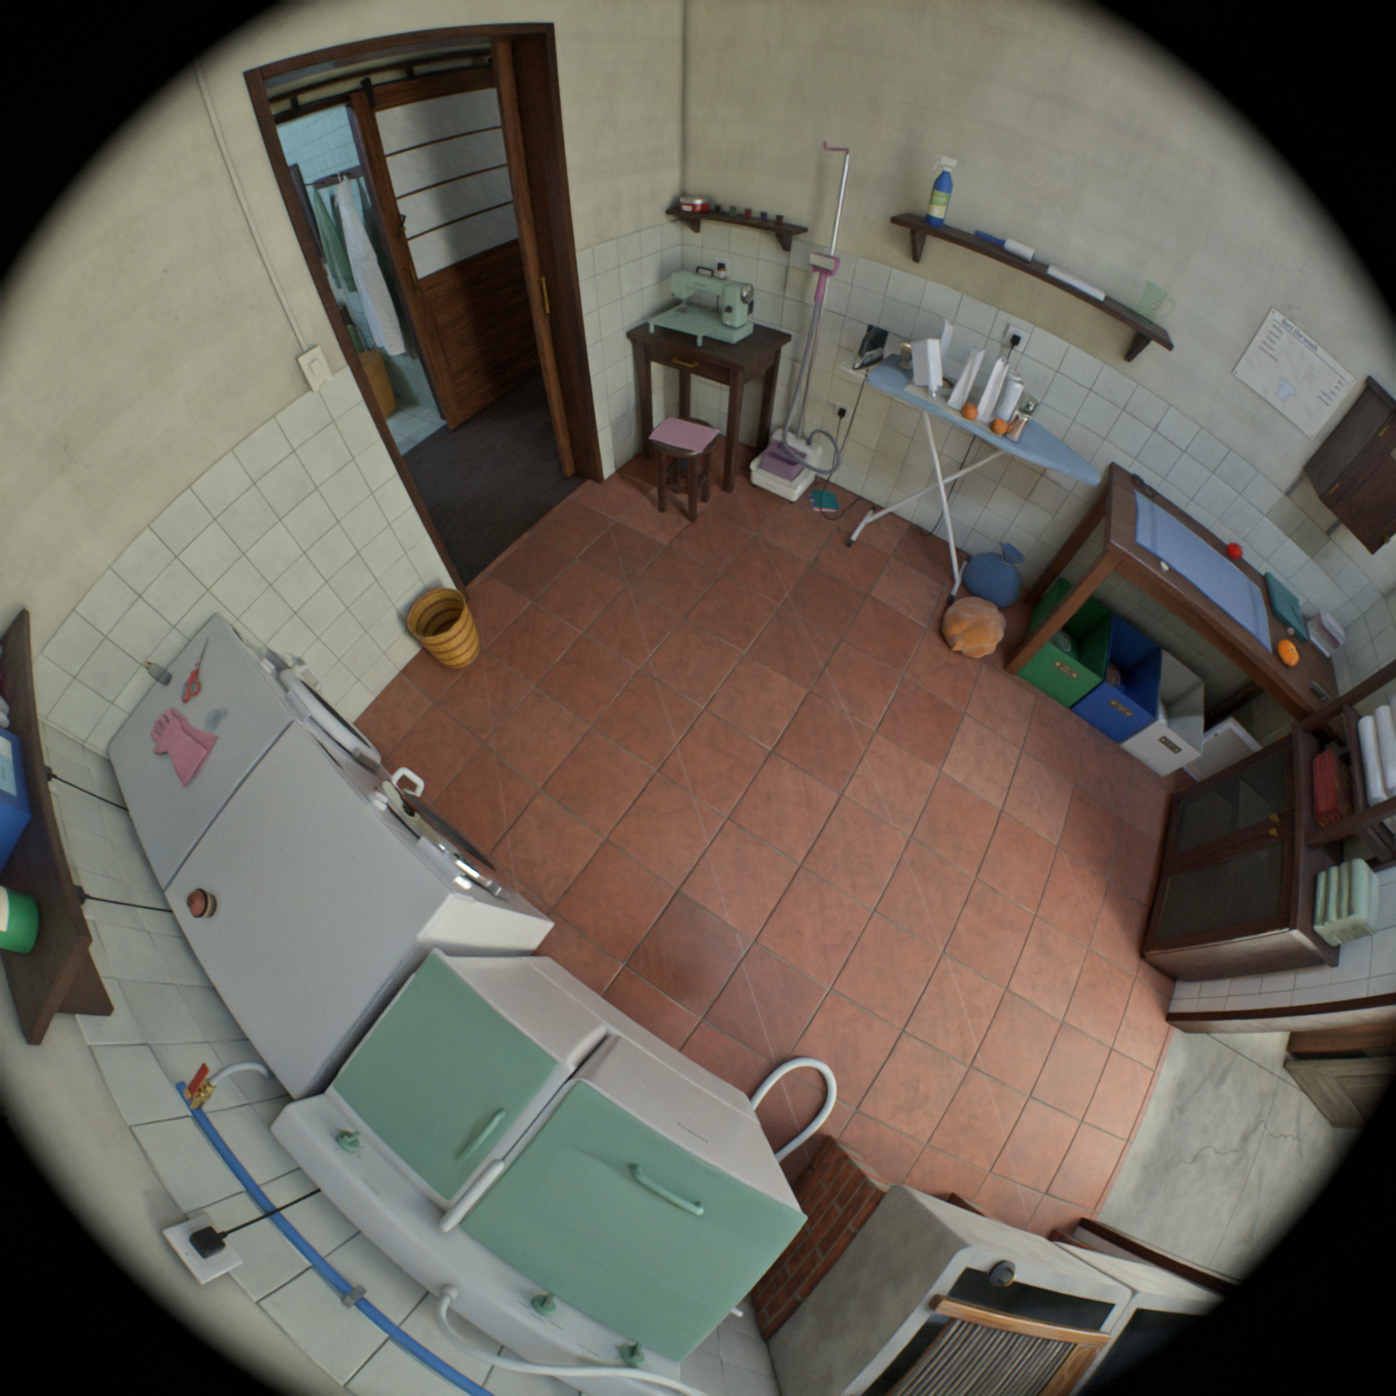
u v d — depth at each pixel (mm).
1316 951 724
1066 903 1592
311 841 867
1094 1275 465
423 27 542
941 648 2120
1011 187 1040
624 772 1847
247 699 1015
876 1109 1298
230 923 769
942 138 1026
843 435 2338
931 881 1659
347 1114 622
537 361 3096
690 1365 507
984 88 797
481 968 880
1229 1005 1050
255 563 1213
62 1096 241
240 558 1158
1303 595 1219
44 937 313
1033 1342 376
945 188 1095
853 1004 1471
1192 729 1721
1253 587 1271
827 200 1447
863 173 1284
